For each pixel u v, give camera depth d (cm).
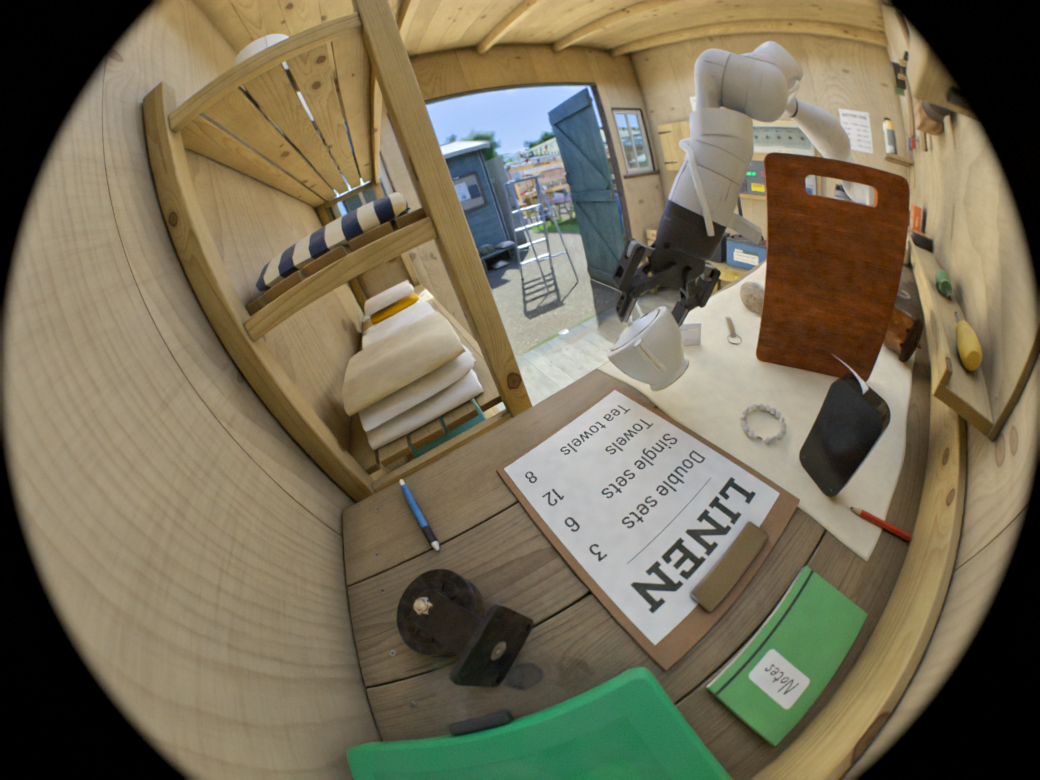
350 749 7.2
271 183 57.0
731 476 27.3
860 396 14.6
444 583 24.4
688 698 11.8
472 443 45.5
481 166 432.7
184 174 14.9
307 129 41.5
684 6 54.5
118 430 7.4
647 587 21.7
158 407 13.0
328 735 8.3
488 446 44.0
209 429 19.8
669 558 23.2
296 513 28.9
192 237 18.8
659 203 227.2
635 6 64.0
